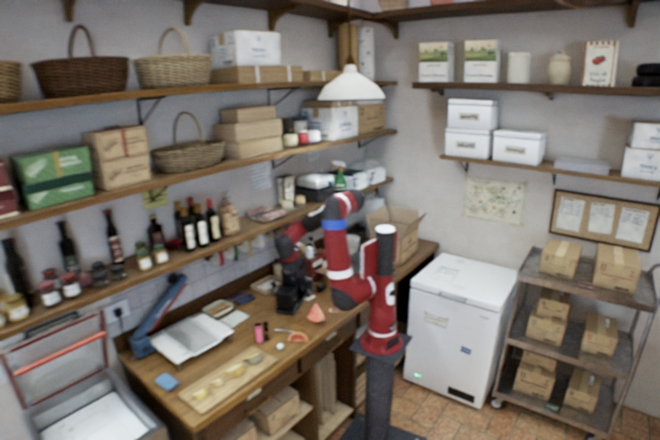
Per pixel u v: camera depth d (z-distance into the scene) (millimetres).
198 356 1757
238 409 1543
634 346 2172
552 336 2122
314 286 2379
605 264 1841
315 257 2422
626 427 2134
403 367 2917
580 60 1972
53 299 1299
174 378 1583
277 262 2472
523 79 2079
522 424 2263
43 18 1272
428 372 2594
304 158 2599
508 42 2202
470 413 2408
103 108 1533
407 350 2662
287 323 2009
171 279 1818
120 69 1322
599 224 2138
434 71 2409
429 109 2686
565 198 2236
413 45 2612
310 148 2173
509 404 2441
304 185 2477
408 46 2638
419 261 2685
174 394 1514
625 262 1807
